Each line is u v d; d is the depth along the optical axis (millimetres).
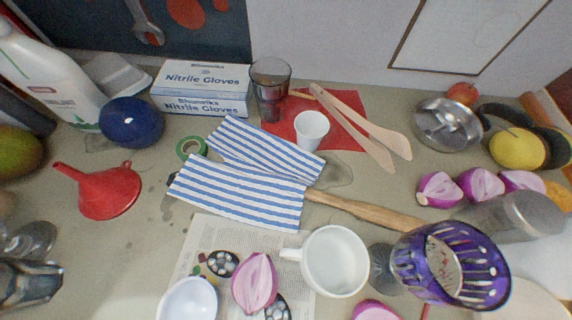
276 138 475
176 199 416
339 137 499
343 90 575
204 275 352
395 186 443
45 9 481
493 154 469
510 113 519
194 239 379
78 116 430
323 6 437
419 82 573
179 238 381
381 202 425
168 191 401
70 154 457
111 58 518
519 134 425
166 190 424
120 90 510
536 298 315
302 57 542
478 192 397
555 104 518
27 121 432
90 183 359
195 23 476
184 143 457
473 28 440
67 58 360
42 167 441
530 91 560
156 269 356
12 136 374
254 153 460
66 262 357
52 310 325
